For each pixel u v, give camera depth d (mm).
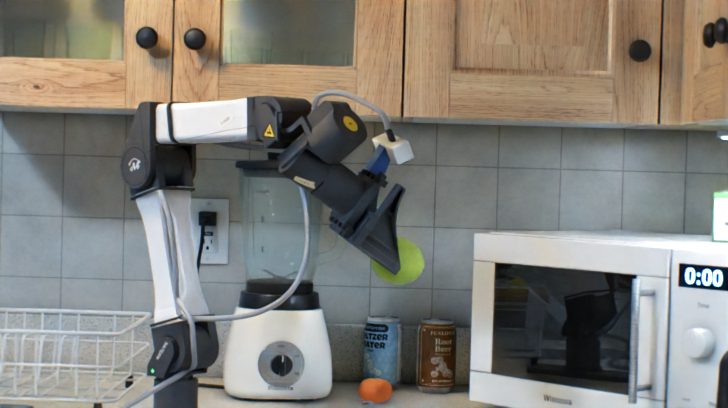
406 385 2651
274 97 2019
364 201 2017
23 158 2686
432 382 2559
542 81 2358
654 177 2667
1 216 2690
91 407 2330
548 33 2357
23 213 2689
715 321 2083
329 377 2456
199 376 2678
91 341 2548
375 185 2017
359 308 2682
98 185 2685
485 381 2381
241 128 2053
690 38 2283
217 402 2411
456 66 2368
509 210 2673
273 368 2399
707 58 2187
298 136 2035
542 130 2668
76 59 2375
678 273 2126
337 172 2013
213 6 2364
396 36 2360
